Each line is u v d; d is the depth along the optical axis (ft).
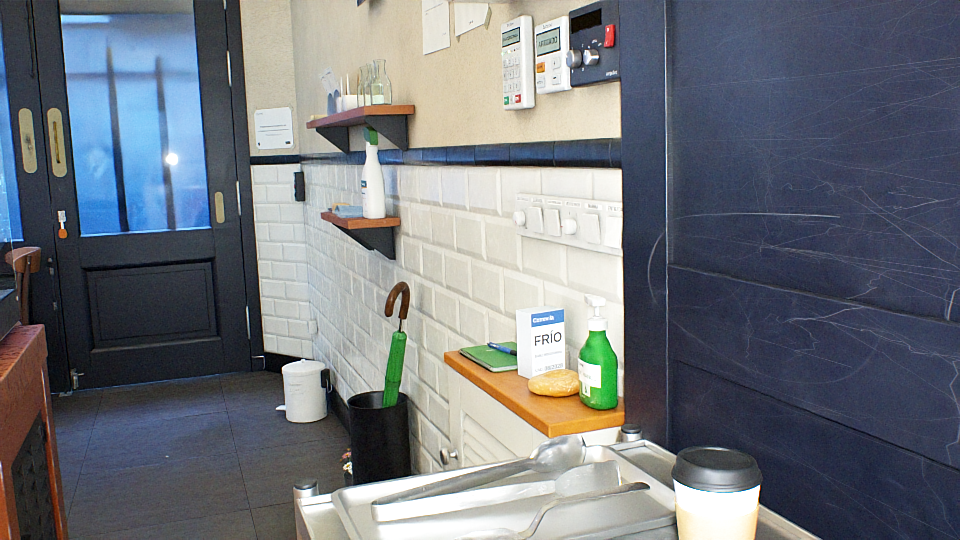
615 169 4.178
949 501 2.257
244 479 10.195
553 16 4.664
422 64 7.070
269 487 9.922
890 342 2.374
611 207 4.163
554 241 4.829
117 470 10.616
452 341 6.918
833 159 2.566
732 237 3.074
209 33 14.361
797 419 2.819
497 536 2.395
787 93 2.733
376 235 8.398
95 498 9.734
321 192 12.333
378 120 7.568
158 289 14.612
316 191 12.762
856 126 2.467
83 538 8.686
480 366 4.987
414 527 2.496
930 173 2.234
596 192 4.368
